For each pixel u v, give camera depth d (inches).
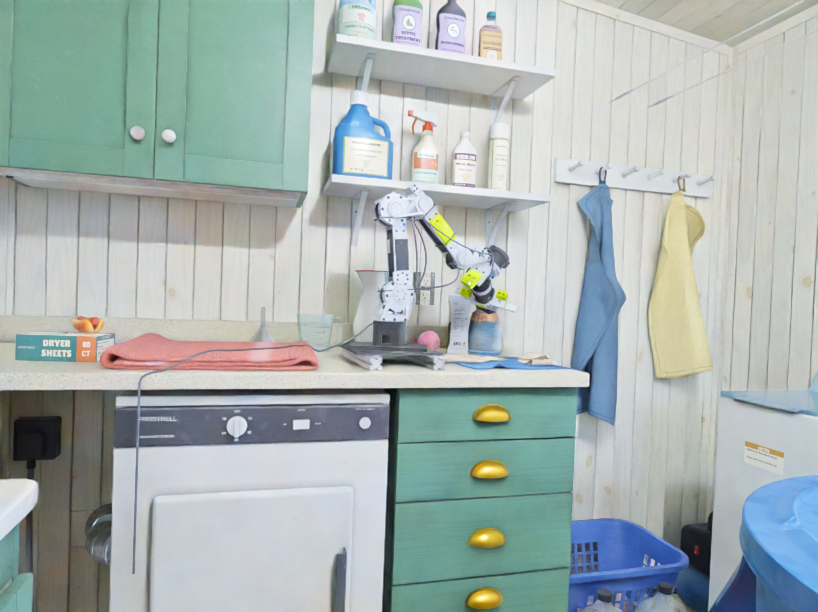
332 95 73.16
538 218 81.45
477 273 61.27
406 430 52.22
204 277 69.54
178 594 46.25
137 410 44.79
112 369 46.23
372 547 51.82
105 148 55.57
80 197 65.74
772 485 30.15
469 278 60.61
